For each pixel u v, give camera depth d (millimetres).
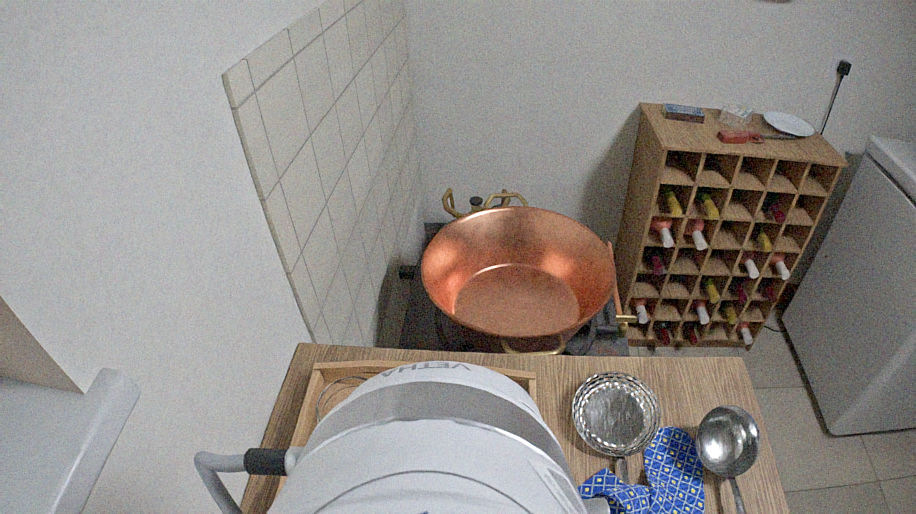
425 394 110
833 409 1330
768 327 1734
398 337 1358
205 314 446
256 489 506
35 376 281
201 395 436
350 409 112
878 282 1156
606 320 1159
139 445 340
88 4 258
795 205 1316
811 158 1108
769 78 1232
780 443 1376
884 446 1307
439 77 1350
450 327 1160
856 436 1353
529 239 1123
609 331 1069
